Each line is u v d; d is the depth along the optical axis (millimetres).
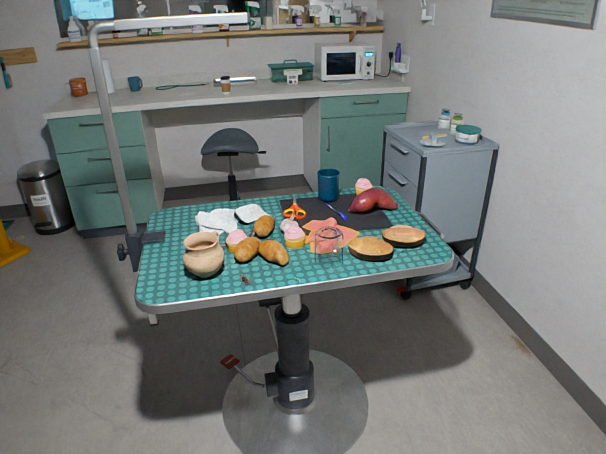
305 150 3454
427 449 1567
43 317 2234
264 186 3610
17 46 2731
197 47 3003
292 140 3483
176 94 2767
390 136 2233
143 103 2569
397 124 2343
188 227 1416
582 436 1577
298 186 3678
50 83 2888
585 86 1512
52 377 1874
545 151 1762
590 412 1644
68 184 2695
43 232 3001
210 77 3101
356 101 2866
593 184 1538
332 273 1180
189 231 1393
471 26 2141
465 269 2423
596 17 1405
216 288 1127
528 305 1983
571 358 1737
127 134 2638
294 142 3495
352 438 1602
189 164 3387
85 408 1733
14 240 2891
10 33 2684
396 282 2484
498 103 2024
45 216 2947
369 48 2971
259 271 1193
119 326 2178
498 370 1891
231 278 1166
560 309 1778
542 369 1885
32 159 3093
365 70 3039
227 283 1146
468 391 1796
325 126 2901
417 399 1769
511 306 2106
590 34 1452
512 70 1892
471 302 2313
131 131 2635
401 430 1642
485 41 2050
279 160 3538
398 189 2234
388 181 2336
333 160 3030
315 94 2765
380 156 3095
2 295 2398
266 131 3401
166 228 1412
